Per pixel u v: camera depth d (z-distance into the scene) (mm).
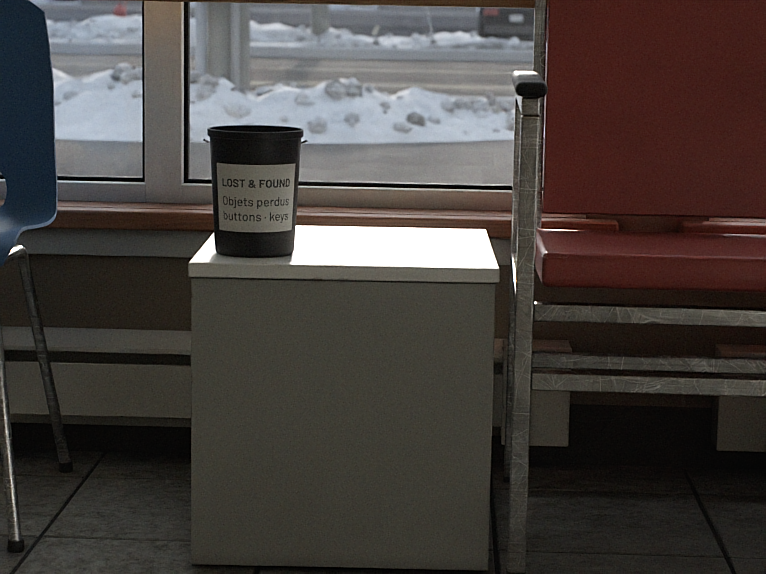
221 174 2399
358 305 2367
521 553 2403
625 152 2758
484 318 2367
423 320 2369
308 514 2413
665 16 2754
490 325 2369
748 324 2348
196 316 2373
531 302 2348
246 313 2371
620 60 2758
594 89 2761
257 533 2419
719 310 2348
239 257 2409
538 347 2922
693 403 2994
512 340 2855
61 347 2969
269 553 2423
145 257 2993
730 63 2748
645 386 2357
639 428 3001
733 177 2750
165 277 2997
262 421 2394
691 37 2752
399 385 2383
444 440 2394
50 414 2860
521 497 2391
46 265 3002
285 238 2422
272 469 2404
